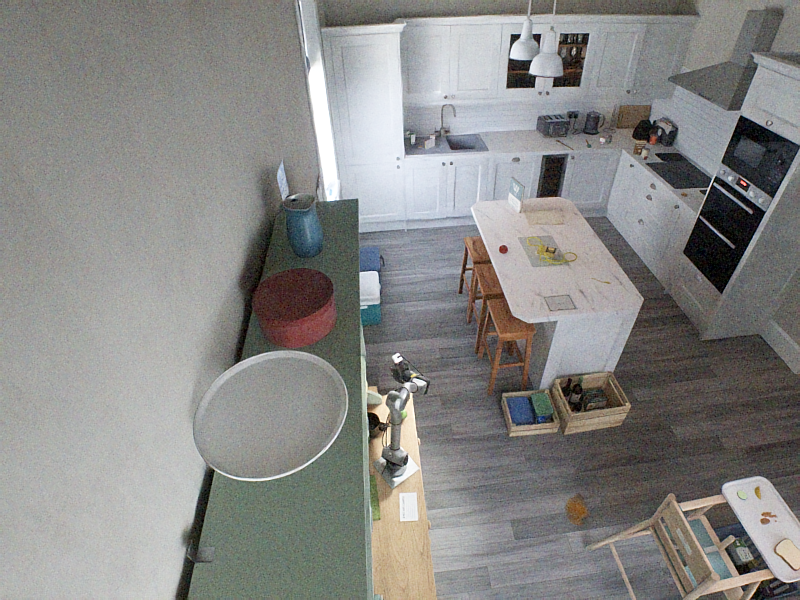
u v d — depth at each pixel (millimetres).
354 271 1268
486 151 4669
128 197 635
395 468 1994
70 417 476
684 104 4476
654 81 4535
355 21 4236
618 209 4945
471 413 3283
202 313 882
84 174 534
